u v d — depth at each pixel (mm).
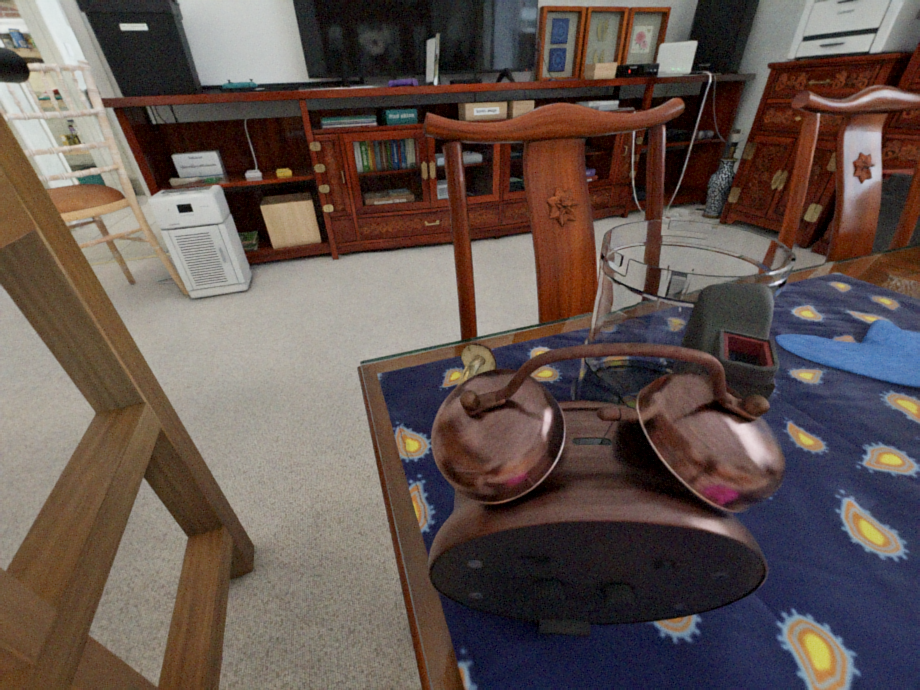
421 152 2015
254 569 770
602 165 2585
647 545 122
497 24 2021
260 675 628
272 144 2110
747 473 111
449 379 364
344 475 953
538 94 2508
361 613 698
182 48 1602
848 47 1764
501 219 2328
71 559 343
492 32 2032
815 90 1915
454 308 1665
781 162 2112
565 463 134
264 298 1815
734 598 153
